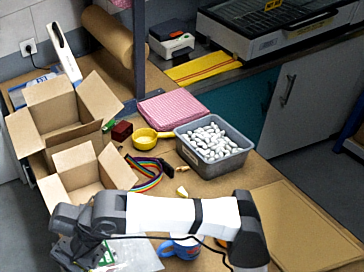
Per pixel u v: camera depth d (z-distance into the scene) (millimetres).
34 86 1526
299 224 1004
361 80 1822
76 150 1231
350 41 1605
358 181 1935
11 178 2687
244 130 1872
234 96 1691
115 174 1149
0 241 2358
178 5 1929
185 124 1259
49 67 1987
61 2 1791
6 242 2339
